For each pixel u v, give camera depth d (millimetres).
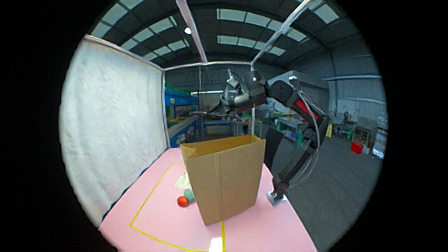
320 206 599
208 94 8622
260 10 2350
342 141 2136
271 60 7902
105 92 254
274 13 2327
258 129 5026
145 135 659
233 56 7847
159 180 510
